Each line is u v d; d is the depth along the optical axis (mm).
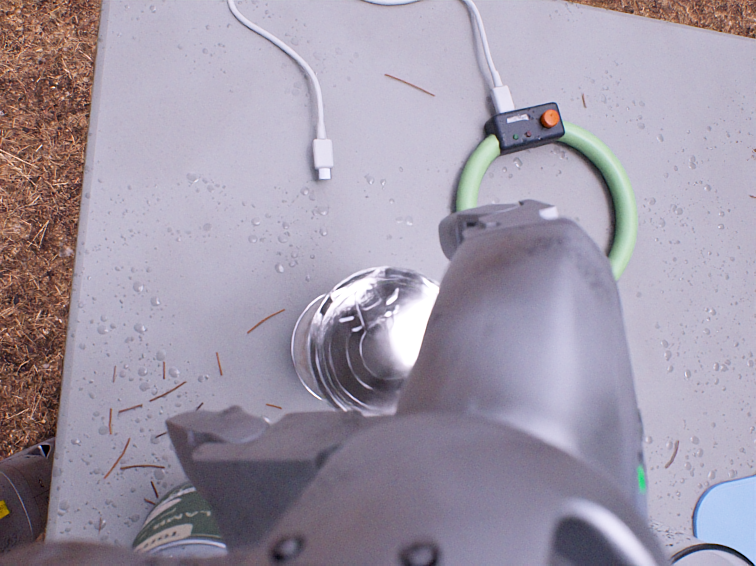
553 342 97
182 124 355
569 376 94
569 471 73
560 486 70
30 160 1014
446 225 224
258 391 351
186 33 360
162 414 337
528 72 412
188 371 343
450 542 58
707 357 424
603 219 415
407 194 383
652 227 424
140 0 355
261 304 356
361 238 374
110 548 77
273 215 362
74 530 322
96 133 343
